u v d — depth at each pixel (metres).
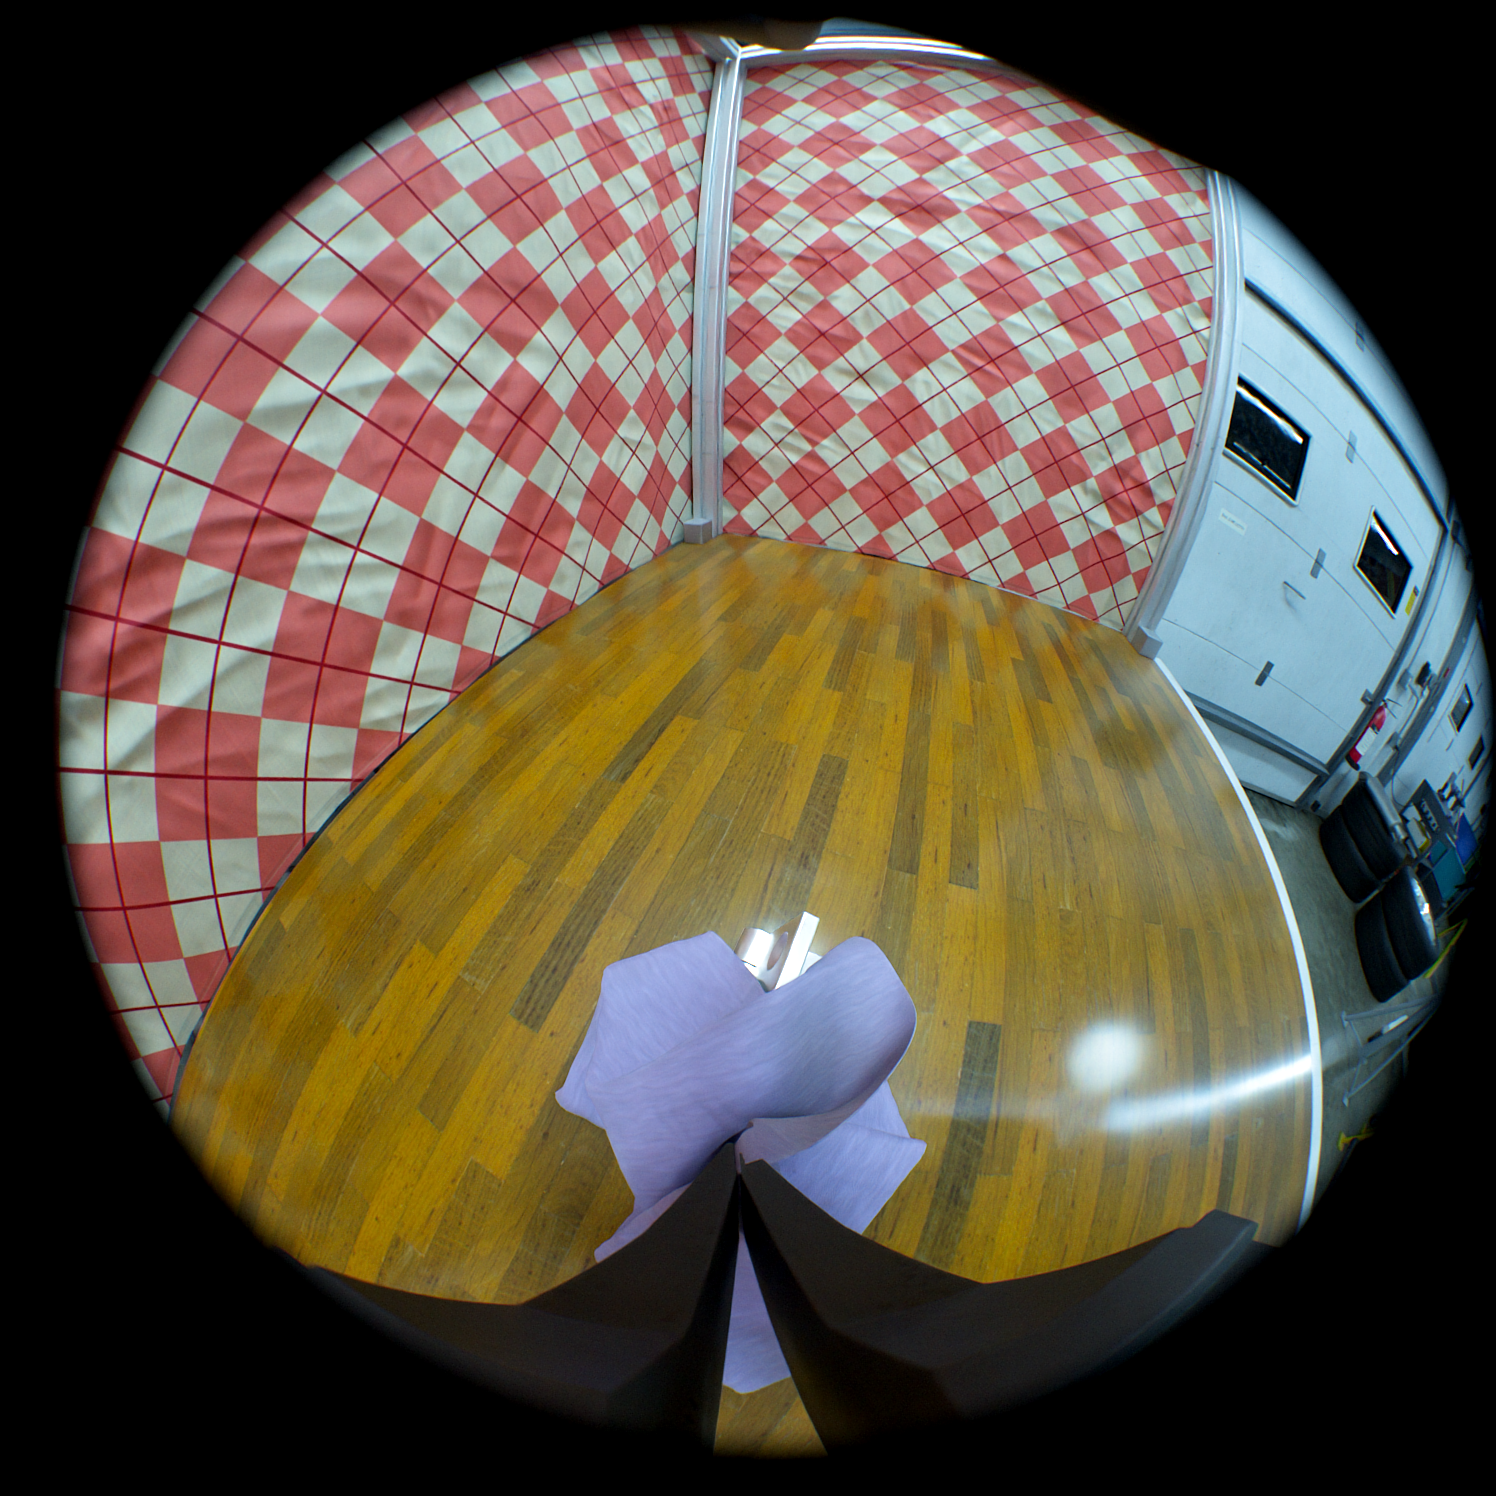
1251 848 0.219
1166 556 0.412
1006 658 0.419
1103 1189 0.075
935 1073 0.141
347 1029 0.109
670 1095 0.099
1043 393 0.380
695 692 0.337
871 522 0.613
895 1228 0.086
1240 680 1.077
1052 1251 0.057
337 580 0.177
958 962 0.183
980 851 0.235
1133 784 0.281
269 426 0.073
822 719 0.320
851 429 0.520
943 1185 0.099
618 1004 0.147
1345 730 0.788
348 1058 0.098
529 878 0.204
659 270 0.312
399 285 0.092
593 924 0.190
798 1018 0.120
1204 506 0.331
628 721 0.307
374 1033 0.115
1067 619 0.541
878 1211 0.089
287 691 0.157
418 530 0.231
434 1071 0.114
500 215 0.108
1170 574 0.428
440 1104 0.102
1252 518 0.702
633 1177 0.086
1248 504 0.684
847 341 0.428
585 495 0.408
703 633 0.411
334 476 0.141
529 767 0.265
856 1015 0.142
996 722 0.331
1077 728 0.334
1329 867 0.852
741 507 0.660
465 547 0.285
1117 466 0.398
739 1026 0.113
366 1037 0.111
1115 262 0.178
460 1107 0.105
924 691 0.357
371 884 0.177
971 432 0.463
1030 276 0.261
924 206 0.232
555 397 0.297
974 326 0.352
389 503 0.195
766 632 0.418
